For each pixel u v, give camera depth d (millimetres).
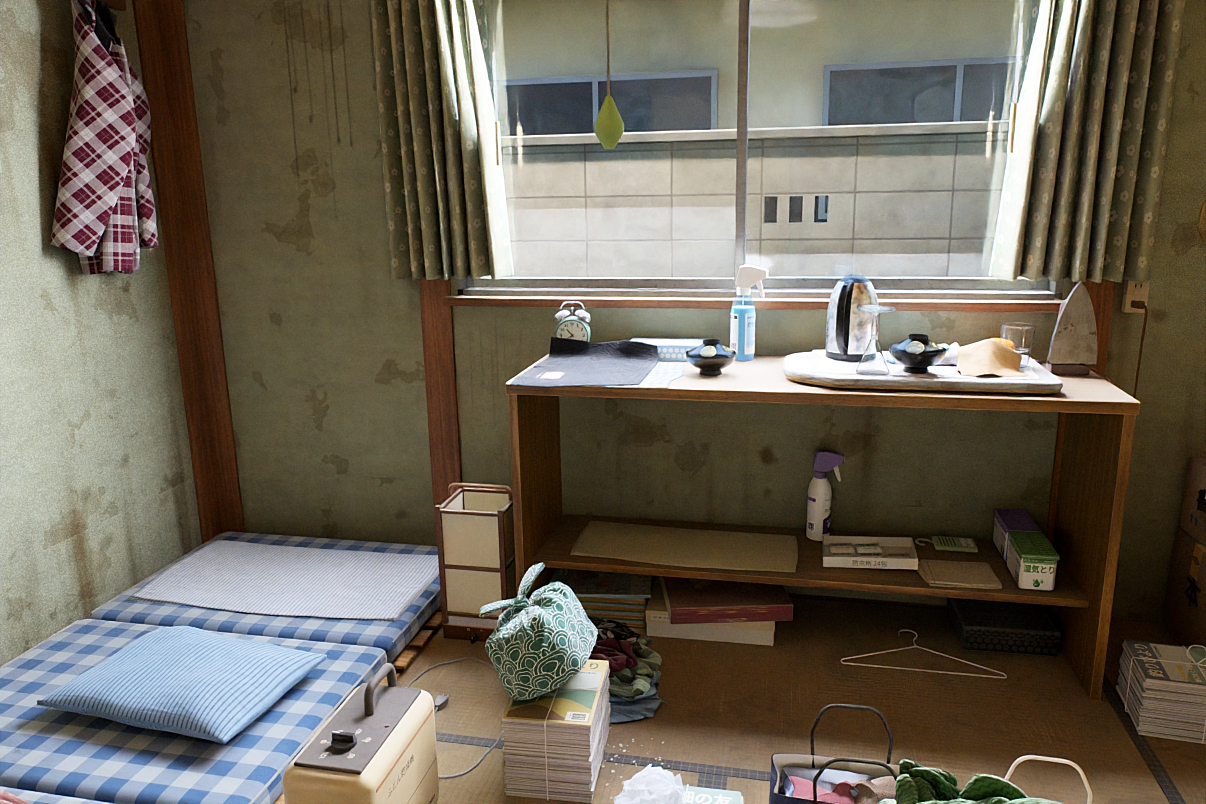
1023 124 2229
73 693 1937
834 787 1350
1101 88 2128
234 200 2806
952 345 2250
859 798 1323
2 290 2223
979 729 2020
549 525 2611
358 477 2938
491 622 2467
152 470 2767
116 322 2601
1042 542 2251
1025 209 2257
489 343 2731
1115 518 2017
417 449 2868
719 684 2222
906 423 2516
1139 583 2479
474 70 2442
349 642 2289
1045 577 2188
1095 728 2016
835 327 2259
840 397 2068
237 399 2970
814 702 2137
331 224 2754
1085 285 2325
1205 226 2245
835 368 2177
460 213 2594
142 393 2714
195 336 2928
